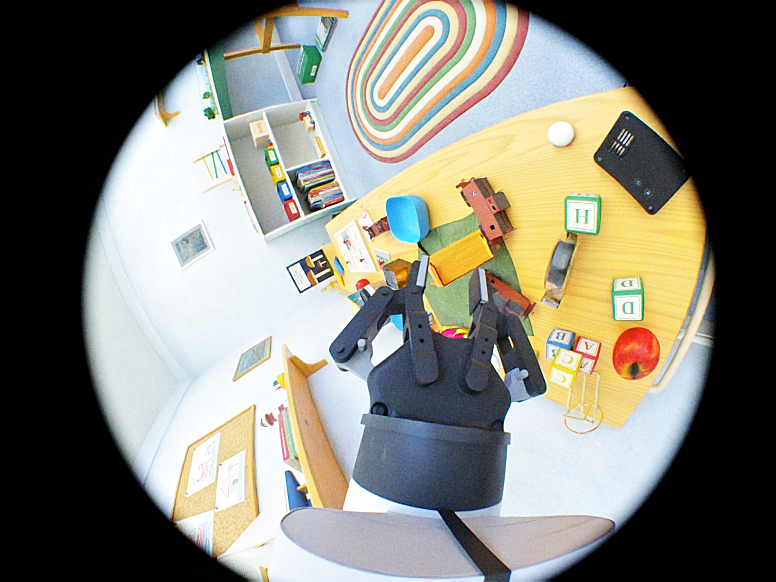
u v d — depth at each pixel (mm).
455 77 470
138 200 710
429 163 303
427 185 337
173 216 976
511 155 194
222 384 993
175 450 486
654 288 118
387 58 562
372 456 65
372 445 69
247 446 492
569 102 101
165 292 1043
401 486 52
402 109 742
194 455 453
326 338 1080
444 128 672
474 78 429
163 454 453
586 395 254
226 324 1426
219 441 525
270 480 376
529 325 311
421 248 452
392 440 65
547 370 318
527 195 211
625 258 140
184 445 520
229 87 858
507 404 92
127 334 683
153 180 758
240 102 994
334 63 770
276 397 733
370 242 650
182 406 871
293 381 583
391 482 54
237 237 1370
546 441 291
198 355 1282
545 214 205
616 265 154
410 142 846
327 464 349
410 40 431
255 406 709
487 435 61
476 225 304
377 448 66
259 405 709
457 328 495
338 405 605
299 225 1584
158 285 992
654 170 65
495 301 286
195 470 382
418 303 128
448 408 90
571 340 231
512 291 291
